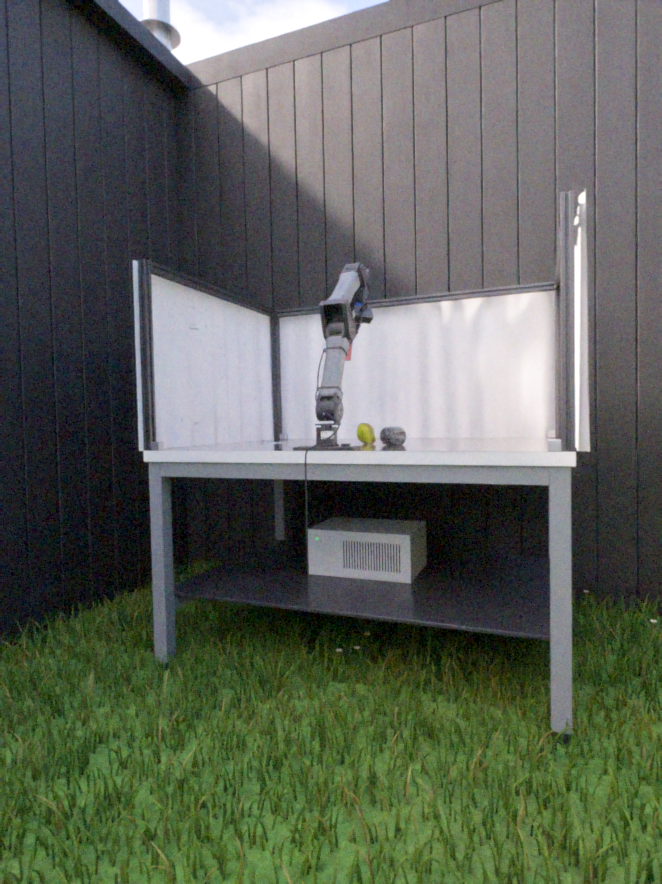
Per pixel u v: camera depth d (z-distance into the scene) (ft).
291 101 8.547
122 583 8.103
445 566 6.597
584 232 4.120
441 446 5.296
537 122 7.258
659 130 6.749
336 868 2.993
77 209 7.377
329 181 8.368
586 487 7.216
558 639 4.267
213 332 6.956
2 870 2.911
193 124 9.230
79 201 7.394
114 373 7.978
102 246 7.773
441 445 5.491
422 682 4.972
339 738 4.206
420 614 4.996
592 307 7.103
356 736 4.212
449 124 7.676
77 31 7.379
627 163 6.891
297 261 8.623
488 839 3.321
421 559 6.445
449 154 7.692
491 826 3.232
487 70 7.462
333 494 8.553
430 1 7.701
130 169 8.308
